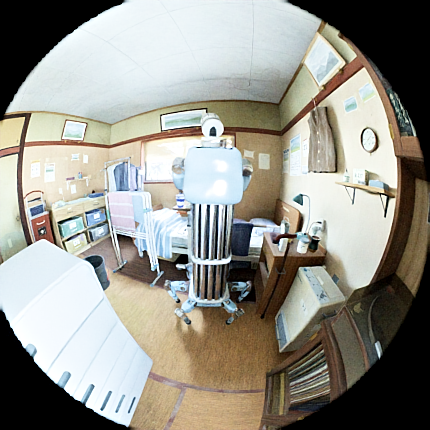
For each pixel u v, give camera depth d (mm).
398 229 101
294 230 1292
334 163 621
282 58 625
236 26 337
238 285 1042
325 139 672
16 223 566
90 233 1858
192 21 295
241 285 1024
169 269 1592
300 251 789
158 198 2518
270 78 1049
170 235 1605
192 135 2091
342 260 556
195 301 862
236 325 870
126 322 790
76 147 1620
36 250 213
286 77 927
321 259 729
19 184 580
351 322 125
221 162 606
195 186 622
